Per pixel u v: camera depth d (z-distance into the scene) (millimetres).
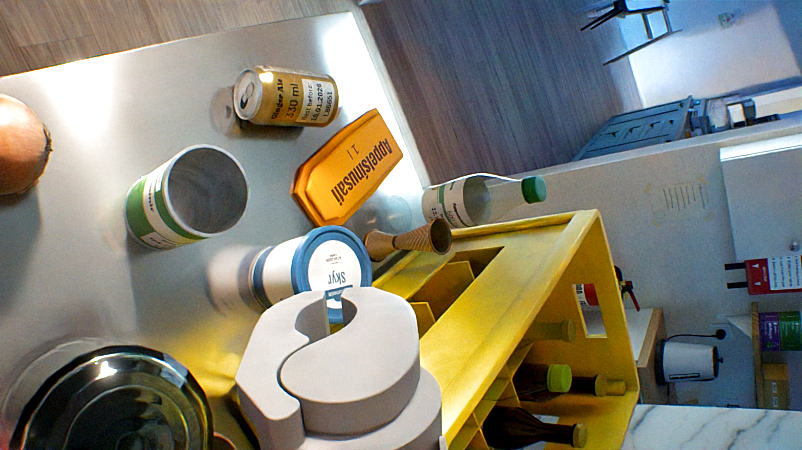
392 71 2068
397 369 151
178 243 386
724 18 5071
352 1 1919
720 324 1668
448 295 631
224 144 488
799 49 4767
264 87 467
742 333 1636
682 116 3261
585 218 541
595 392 607
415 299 671
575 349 670
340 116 624
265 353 164
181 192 442
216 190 416
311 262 441
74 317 356
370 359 158
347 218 602
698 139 1512
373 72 683
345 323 227
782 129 1283
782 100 5091
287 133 554
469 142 2483
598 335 643
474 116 2557
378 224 656
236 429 458
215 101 484
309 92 505
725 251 1553
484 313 439
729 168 1305
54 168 355
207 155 376
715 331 1689
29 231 336
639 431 635
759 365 1440
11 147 278
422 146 2169
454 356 388
